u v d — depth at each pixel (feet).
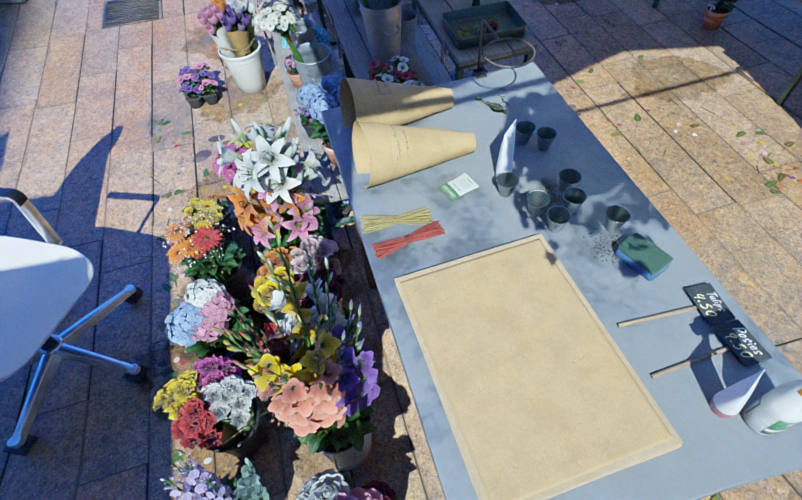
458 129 4.573
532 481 2.686
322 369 3.318
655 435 2.801
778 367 3.073
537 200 3.885
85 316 6.432
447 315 3.321
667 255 3.483
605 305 3.383
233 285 6.552
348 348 3.513
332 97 6.097
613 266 3.573
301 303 4.587
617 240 3.712
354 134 4.201
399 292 3.517
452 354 3.150
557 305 3.330
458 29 6.078
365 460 5.456
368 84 4.289
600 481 2.726
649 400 2.923
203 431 4.513
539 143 4.270
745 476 2.720
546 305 3.333
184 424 4.497
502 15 6.223
